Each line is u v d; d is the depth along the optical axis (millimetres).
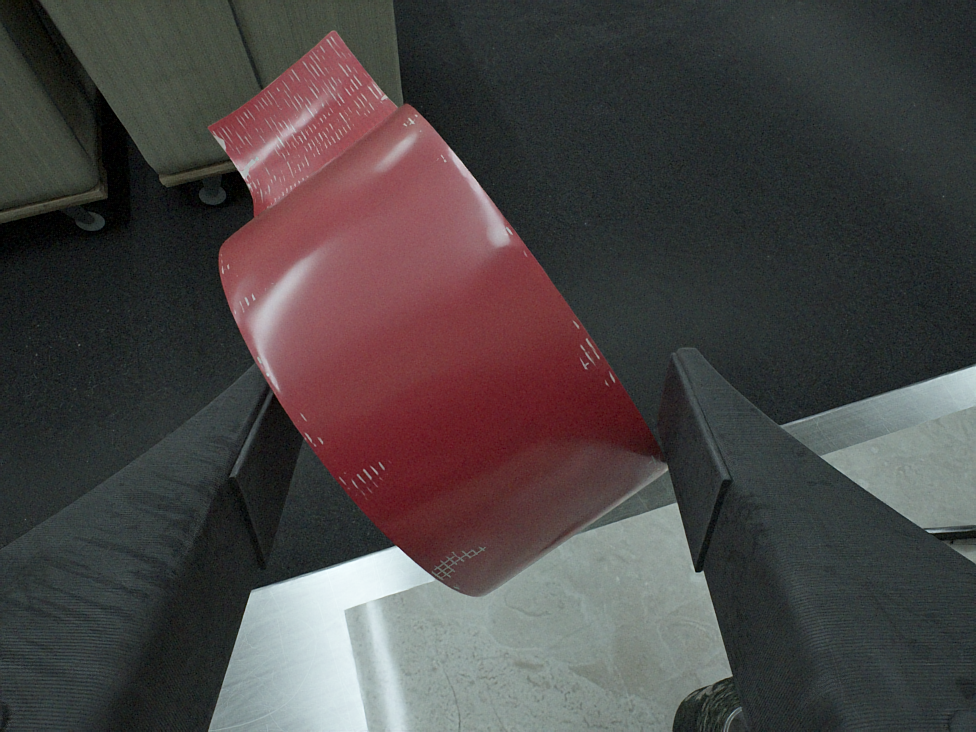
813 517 86
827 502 88
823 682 69
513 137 1758
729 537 94
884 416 452
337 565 412
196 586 84
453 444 103
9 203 1425
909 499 420
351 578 407
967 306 1453
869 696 67
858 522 85
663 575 401
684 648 380
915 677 68
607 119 1783
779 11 2005
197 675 84
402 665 380
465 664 379
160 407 1381
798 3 2023
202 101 1346
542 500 112
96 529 85
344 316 103
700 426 105
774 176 1663
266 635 392
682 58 1904
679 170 1681
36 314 1510
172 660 78
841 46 1914
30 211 1461
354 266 104
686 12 2014
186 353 1446
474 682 374
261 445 105
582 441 107
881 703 66
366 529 1240
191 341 1461
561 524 120
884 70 1856
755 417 104
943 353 1395
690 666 376
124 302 1520
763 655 82
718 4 2030
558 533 122
